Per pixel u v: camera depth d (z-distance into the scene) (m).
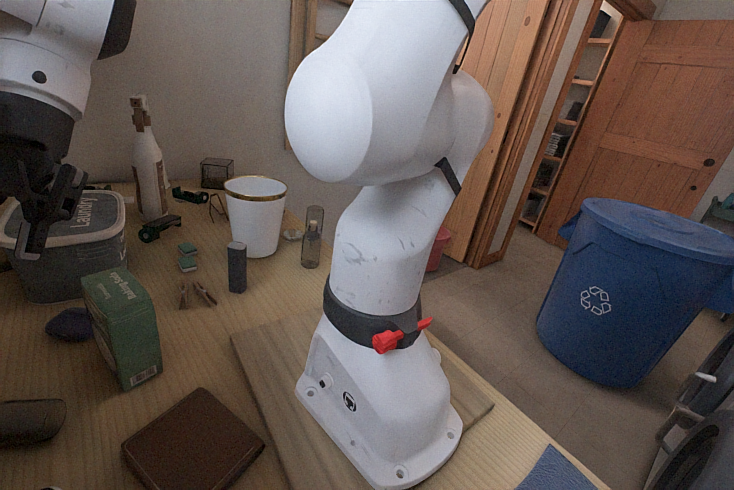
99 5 0.325
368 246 0.322
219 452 0.331
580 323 1.737
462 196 2.613
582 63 3.312
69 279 0.485
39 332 0.445
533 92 2.127
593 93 3.041
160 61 0.879
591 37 3.005
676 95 2.539
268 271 0.655
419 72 0.223
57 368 0.403
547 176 3.624
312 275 0.666
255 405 0.400
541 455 0.394
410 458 0.348
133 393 0.390
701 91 2.432
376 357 0.351
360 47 0.215
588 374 1.765
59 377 0.393
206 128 1.017
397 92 0.218
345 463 0.344
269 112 1.116
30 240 0.341
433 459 0.352
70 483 0.304
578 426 1.504
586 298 1.696
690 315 1.503
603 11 2.898
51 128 0.360
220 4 0.906
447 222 2.762
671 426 0.978
